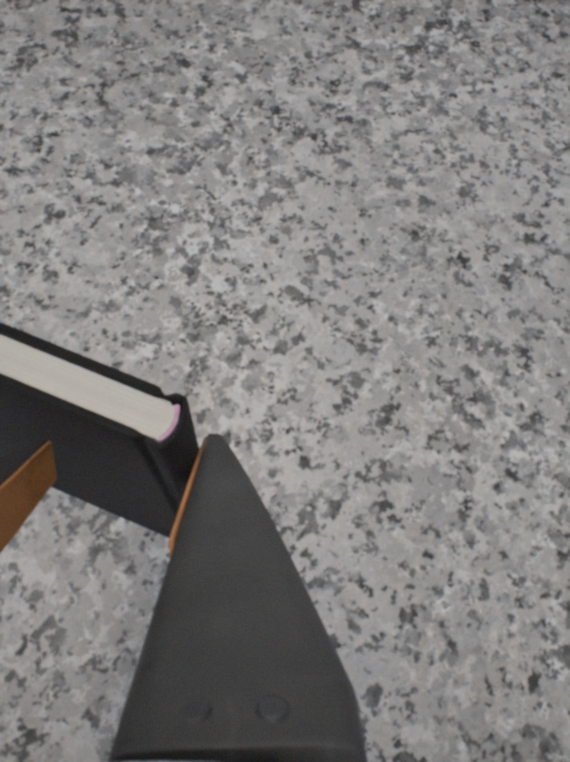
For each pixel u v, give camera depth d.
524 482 0.370
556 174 0.473
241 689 0.090
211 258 0.422
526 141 0.485
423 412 0.385
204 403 0.379
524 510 0.363
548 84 0.513
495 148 0.480
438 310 0.416
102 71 0.489
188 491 0.161
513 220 0.452
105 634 0.322
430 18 0.539
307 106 0.486
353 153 0.469
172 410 0.164
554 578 0.348
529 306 0.422
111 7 0.520
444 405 0.388
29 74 0.482
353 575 0.342
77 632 0.322
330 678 0.092
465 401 0.390
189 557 0.127
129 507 0.290
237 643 0.100
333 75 0.502
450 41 0.528
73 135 0.460
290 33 0.520
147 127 0.467
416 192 0.457
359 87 0.499
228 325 0.402
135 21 0.514
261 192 0.448
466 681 0.324
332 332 0.404
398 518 0.357
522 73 0.517
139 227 0.429
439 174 0.466
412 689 0.320
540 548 0.354
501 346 0.408
